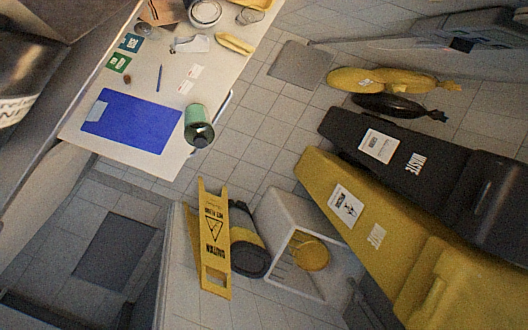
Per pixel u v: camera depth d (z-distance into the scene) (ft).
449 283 1.904
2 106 0.539
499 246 1.854
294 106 4.782
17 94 0.557
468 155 2.297
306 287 3.560
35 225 2.765
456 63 3.243
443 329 1.822
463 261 1.916
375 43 3.641
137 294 4.463
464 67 3.283
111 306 4.445
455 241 2.269
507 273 1.908
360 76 3.986
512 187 1.922
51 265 4.517
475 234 1.933
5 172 0.696
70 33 0.720
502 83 3.297
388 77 4.234
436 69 3.821
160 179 4.657
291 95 4.803
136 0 0.744
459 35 2.036
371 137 3.365
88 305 4.448
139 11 0.775
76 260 4.523
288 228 3.574
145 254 4.528
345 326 3.264
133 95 1.910
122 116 1.885
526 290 1.835
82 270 4.488
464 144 3.282
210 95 1.907
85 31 0.721
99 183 4.654
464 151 2.344
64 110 0.712
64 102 0.715
